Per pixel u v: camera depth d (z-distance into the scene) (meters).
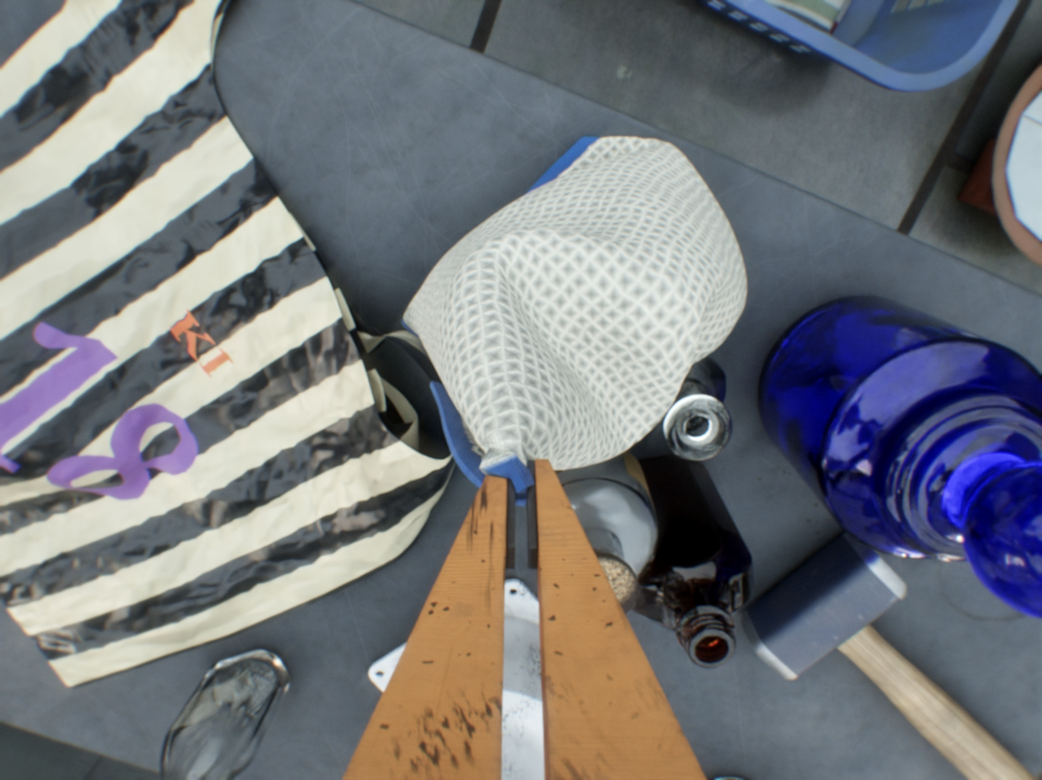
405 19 1.032
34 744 1.394
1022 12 1.016
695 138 1.079
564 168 0.369
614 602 0.126
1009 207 1.004
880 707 0.482
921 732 0.460
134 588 0.446
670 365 0.250
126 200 0.376
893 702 0.452
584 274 0.238
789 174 1.093
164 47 0.353
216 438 0.421
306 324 0.374
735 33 1.031
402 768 0.095
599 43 1.038
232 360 0.396
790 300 0.393
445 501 0.435
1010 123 0.952
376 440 0.377
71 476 0.396
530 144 0.368
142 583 0.445
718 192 0.375
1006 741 0.490
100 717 0.494
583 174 0.307
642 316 0.236
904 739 0.491
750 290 0.391
